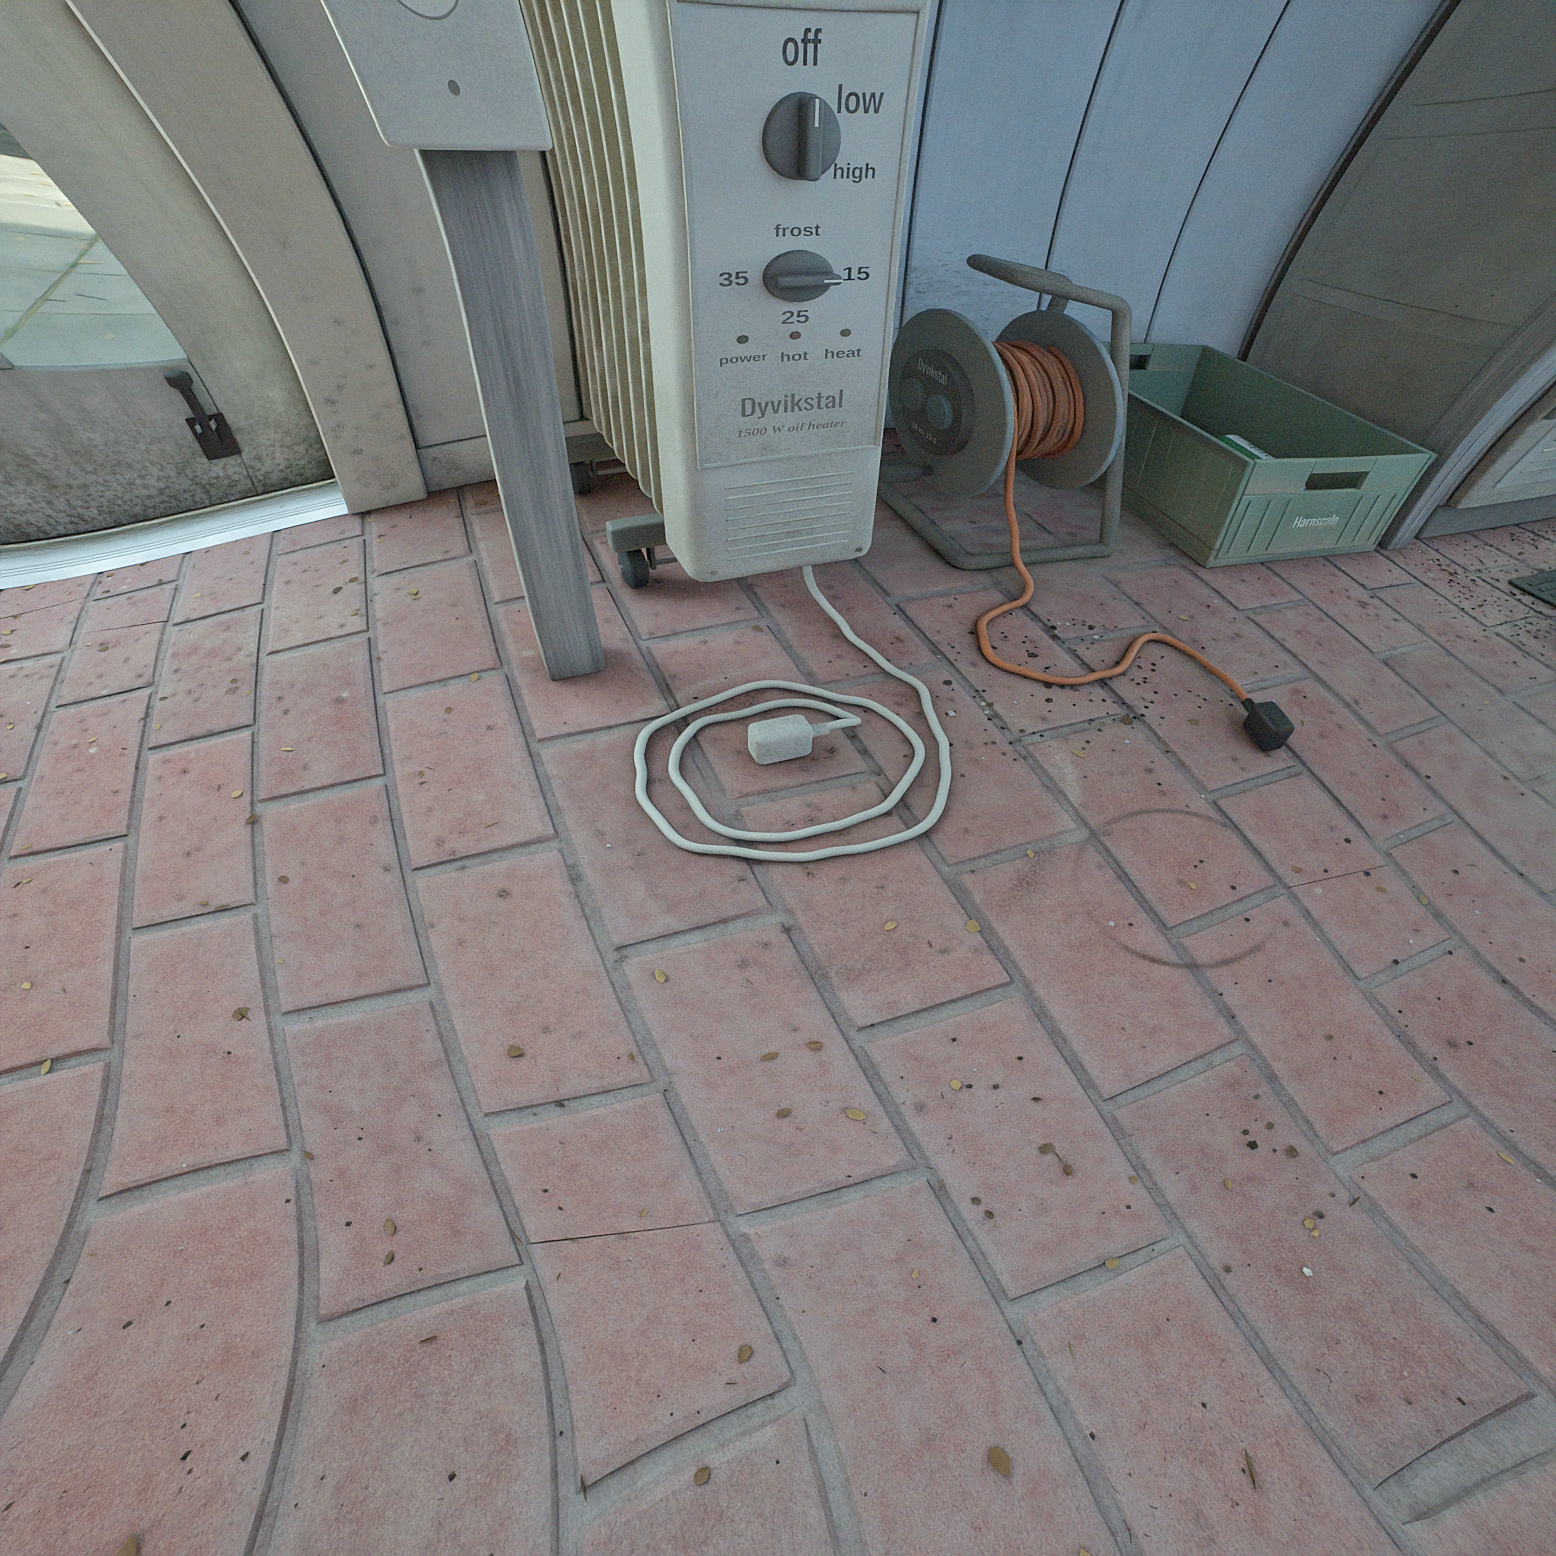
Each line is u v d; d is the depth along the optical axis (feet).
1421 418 2.904
